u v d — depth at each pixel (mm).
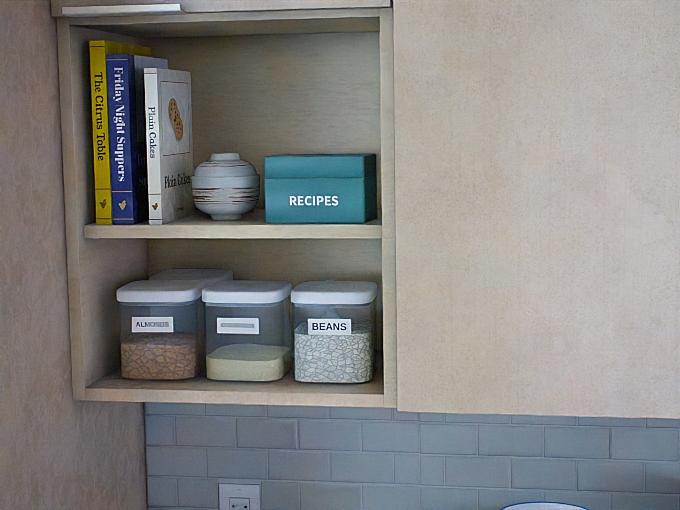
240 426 1959
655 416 1530
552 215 1520
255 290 1683
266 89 1882
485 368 1558
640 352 1524
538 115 1508
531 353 1546
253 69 1881
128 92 1642
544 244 1526
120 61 1638
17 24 1495
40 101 1566
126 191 1659
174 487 1990
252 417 1956
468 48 1512
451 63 1517
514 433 1889
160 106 1651
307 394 1623
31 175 1538
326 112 1871
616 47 1483
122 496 1885
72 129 1630
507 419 1888
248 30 1769
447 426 1905
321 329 1661
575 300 1529
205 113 1902
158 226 1648
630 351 1525
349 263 1895
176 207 1727
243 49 1880
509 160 1520
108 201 1663
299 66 1869
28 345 1531
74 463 1686
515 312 1543
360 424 1928
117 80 1642
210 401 1646
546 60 1498
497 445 1896
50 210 1599
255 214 1800
